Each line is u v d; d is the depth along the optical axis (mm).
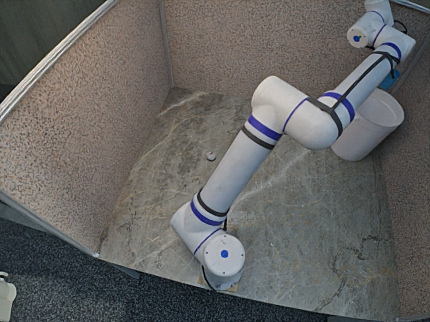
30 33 1825
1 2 1592
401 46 809
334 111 679
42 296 1697
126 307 1690
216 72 1669
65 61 756
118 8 974
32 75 633
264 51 1462
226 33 1423
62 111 795
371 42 908
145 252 1172
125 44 1098
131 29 1118
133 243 1195
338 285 1085
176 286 1783
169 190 1363
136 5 1108
